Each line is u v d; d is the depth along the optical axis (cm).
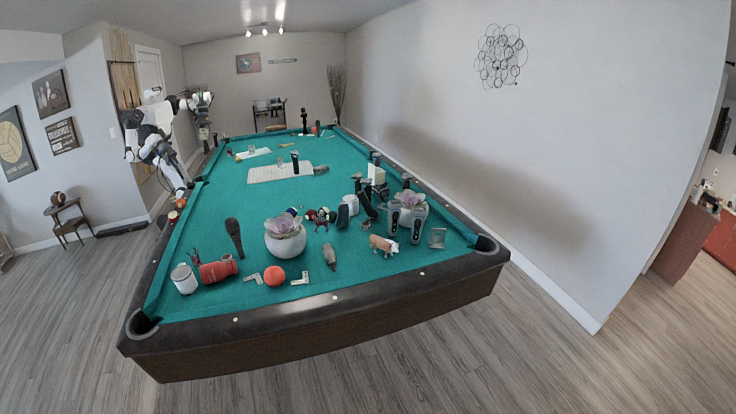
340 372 126.2
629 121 92.7
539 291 171.5
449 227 111.7
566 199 145.8
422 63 264.2
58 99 137.8
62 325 117.7
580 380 106.8
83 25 118.8
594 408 90.3
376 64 372.7
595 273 130.1
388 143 395.8
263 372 123.0
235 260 91.1
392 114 362.5
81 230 212.6
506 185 197.4
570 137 132.8
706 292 134.9
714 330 97.7
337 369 127.7
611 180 112.0
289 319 66.0
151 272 76.7
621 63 85.5
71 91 144.3
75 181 187.2
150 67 252.4
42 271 160.2
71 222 191.7
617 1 70.7
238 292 77.7
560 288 157.5
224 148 228.4
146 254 201.8
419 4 233.8
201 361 62.7
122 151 201.1
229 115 478.8
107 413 81.0
